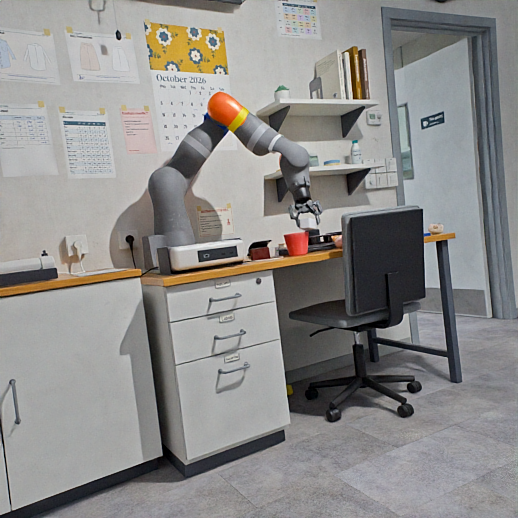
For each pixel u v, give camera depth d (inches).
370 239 80.59
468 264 153.01
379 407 90.62
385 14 122.75
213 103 84.11
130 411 72.31
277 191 108.46
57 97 87.27
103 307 70.41
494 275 147.92
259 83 106.53
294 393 103.22
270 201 107.90
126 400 72.03
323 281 110.77
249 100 105.37
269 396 77.60
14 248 84.00
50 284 66.76
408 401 92.00
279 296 105.19
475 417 82.41
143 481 73.97
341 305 94.69
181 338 70.57
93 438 69.90
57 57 87.36
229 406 74.26
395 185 123.91
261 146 85.13
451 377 99.53
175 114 97.41
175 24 97.55
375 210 82.13
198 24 99.85
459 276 156.20
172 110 97.12
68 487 68.45
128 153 92.98
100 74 90.68
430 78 155.80
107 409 70.76
